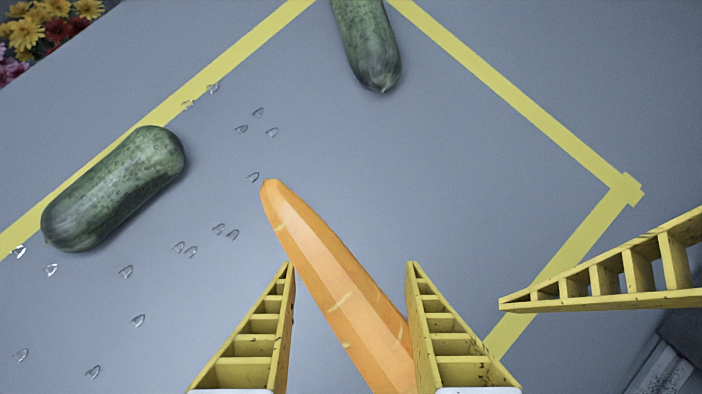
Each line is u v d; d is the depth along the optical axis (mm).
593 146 522
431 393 145
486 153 513
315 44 541
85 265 458
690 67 558
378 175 499
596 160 517
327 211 485
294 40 541
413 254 477
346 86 528
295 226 188
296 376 438
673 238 148
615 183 510
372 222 484
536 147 518
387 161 504
